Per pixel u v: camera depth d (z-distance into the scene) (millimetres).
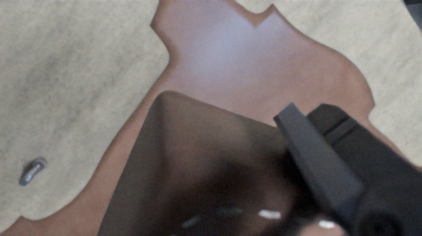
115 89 389
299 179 58
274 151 65
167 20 372
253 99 422
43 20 351
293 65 416
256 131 72
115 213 67
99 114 396
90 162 414
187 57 389
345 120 55
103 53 373
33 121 385
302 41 408
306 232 59
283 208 54
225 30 387
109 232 66
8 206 414
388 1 413
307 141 53
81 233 443
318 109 64
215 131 60
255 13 386
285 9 393
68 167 411
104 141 408
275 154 64
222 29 386
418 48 442
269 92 423
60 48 364
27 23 350
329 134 55
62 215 429
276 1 388
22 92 372
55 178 413
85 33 363
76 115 391
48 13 350
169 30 376
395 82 454
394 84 454
